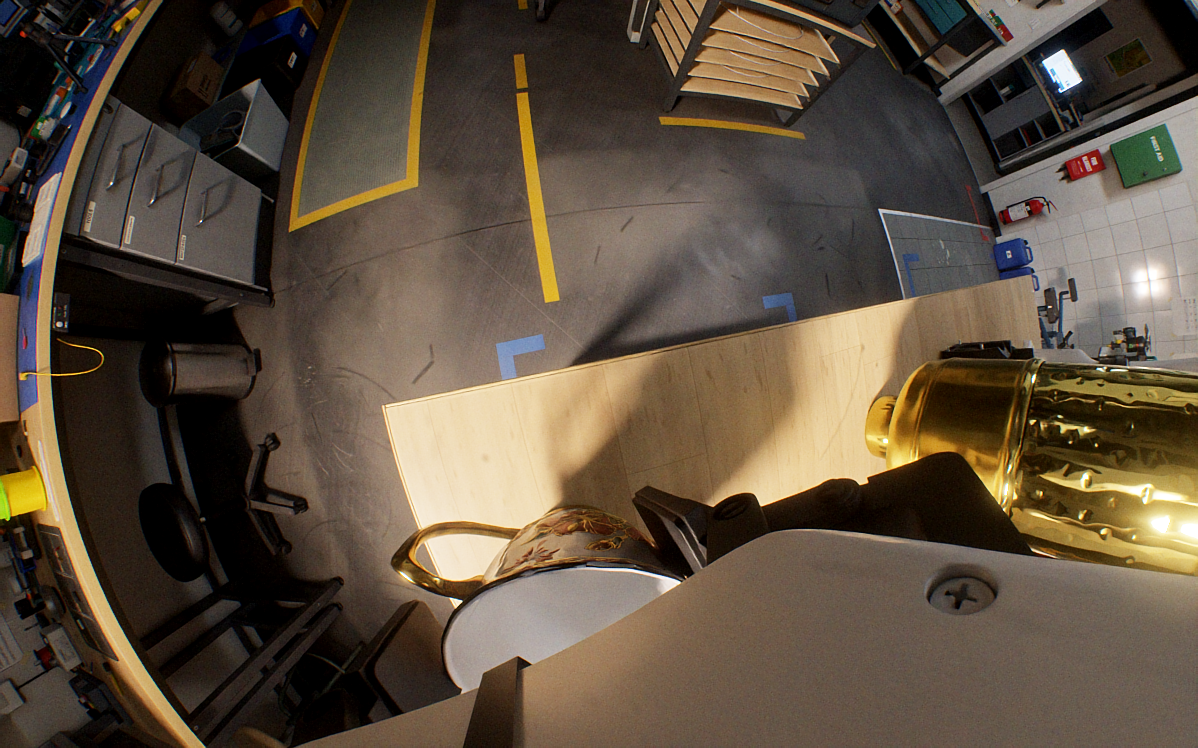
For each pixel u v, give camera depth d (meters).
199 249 0.442
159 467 0.463
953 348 0.189
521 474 0.132
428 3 0.888
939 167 1.516
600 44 1.045
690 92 0.962
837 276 1.196
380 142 0.869
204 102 0.471
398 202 0.890
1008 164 1.710
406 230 0.896
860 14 0.517
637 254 1.034
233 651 0.448
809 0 0.511
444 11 0.910
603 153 1.027
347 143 0.840
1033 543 0.052
